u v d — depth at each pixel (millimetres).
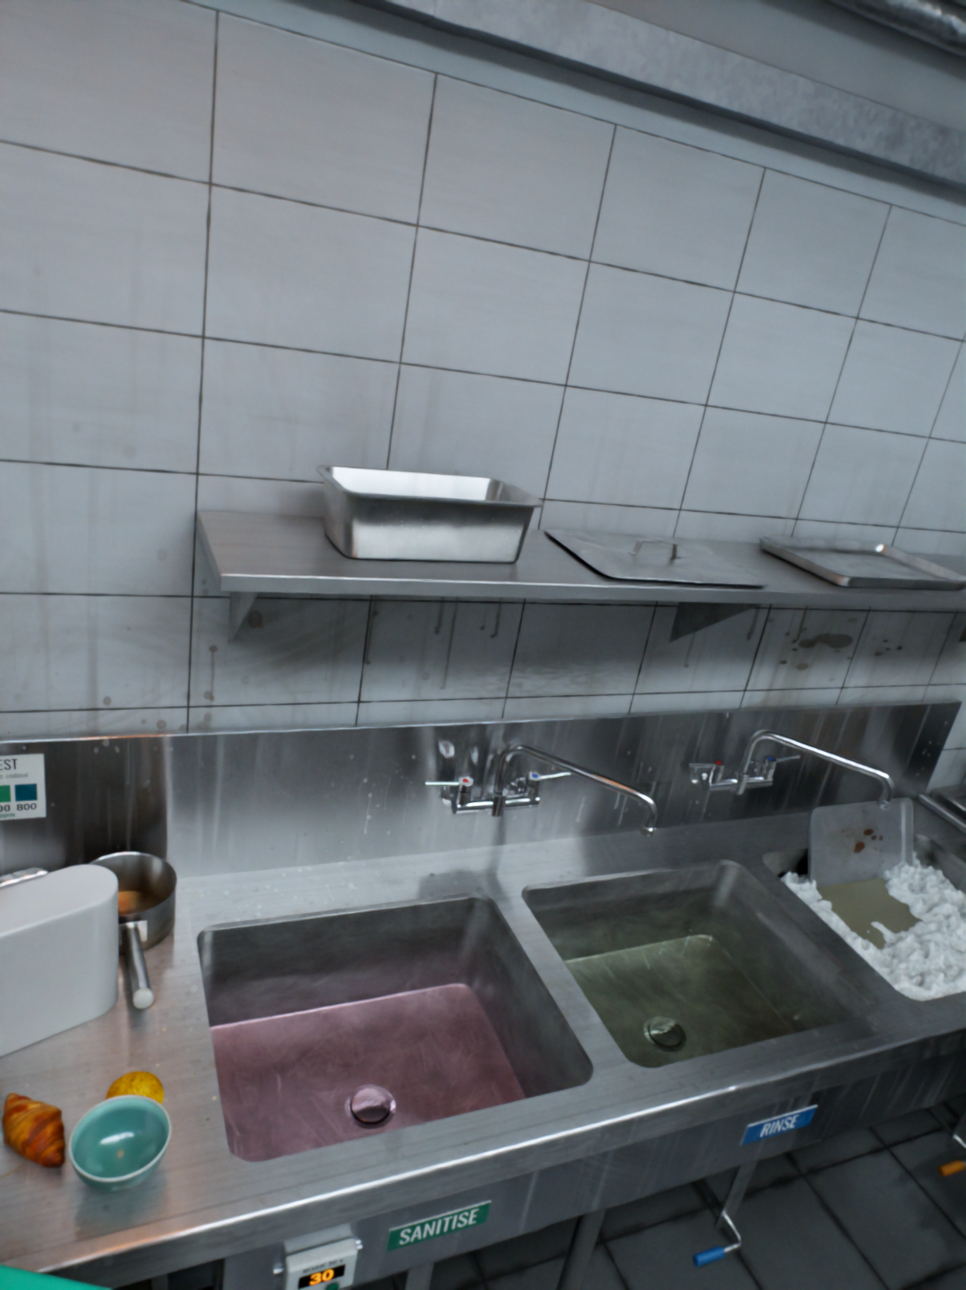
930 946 1853
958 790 2413
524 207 1346
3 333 1156
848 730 2130
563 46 1224
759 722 1996
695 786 2004
